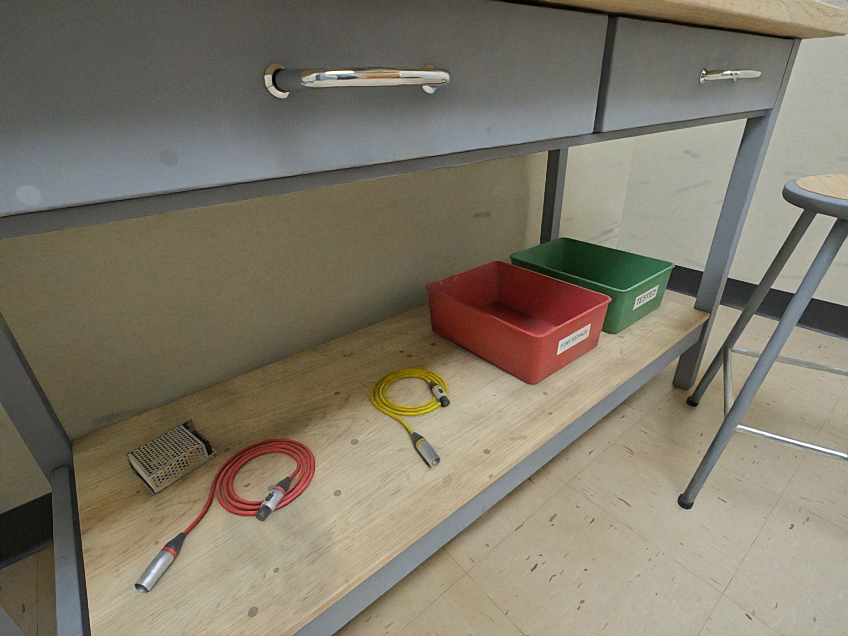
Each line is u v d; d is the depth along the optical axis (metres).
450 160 0.411
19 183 0.220
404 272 1.210
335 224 1.024
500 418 0.773
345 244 1.059
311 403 0.830
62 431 0.731
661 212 1.754
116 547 0.573
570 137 0.514
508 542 0.824
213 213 0.848
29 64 0.209
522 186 1.403
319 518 0.601
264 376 0.917
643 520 0.855
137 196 0.254
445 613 0.715
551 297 1.048
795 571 0.756
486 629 0.691
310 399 0.841
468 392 0.843
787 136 1.384
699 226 1.662
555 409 0.789
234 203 0.866
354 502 0.623
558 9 0.414
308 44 0.284
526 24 0.395
